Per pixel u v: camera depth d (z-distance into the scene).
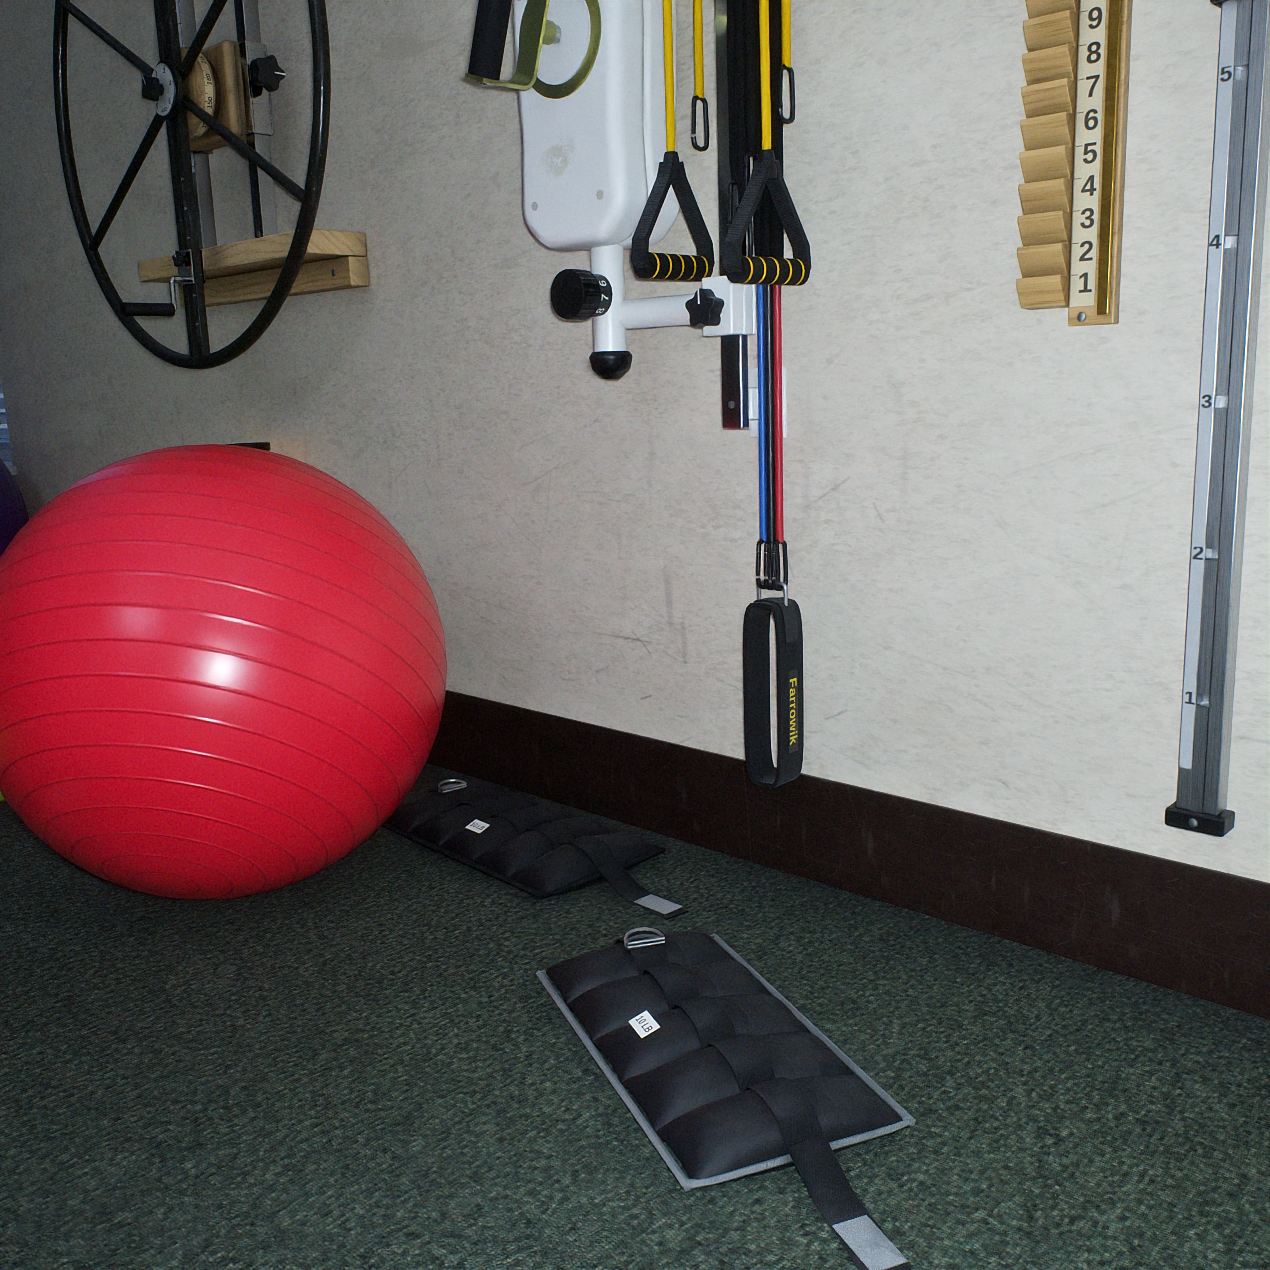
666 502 1.757
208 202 2.339
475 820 1.803
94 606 1.396
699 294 1.480
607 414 1.808
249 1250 0.995
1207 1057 1.225
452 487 2.086
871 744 1.583
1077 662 1.374
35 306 3.125
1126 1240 0.973
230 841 1.469
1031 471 1.374
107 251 2.806
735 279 1.421
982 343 1.388
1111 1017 1.306
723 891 1.658
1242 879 1.283
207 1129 1.160
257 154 2.019
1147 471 1.286
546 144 1.568
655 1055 1.193
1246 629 1.245
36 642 1.407
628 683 1.872
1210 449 1.211
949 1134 1.115
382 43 2.019
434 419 2.089
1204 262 1.214
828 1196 1.026
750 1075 1.140
